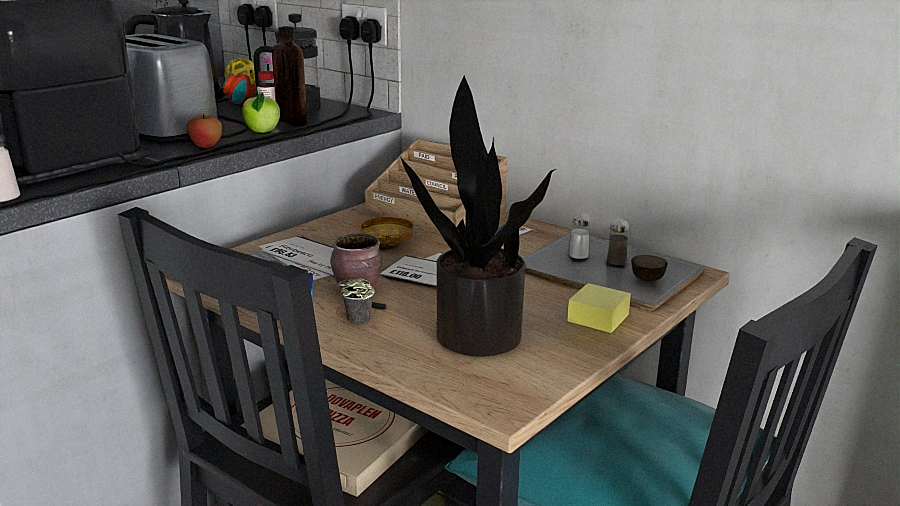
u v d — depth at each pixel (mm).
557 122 1766
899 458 1508
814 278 1513
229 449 1537
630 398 1451
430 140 2009
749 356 986
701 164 1588
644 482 1262
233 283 1193
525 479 1321
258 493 1424
